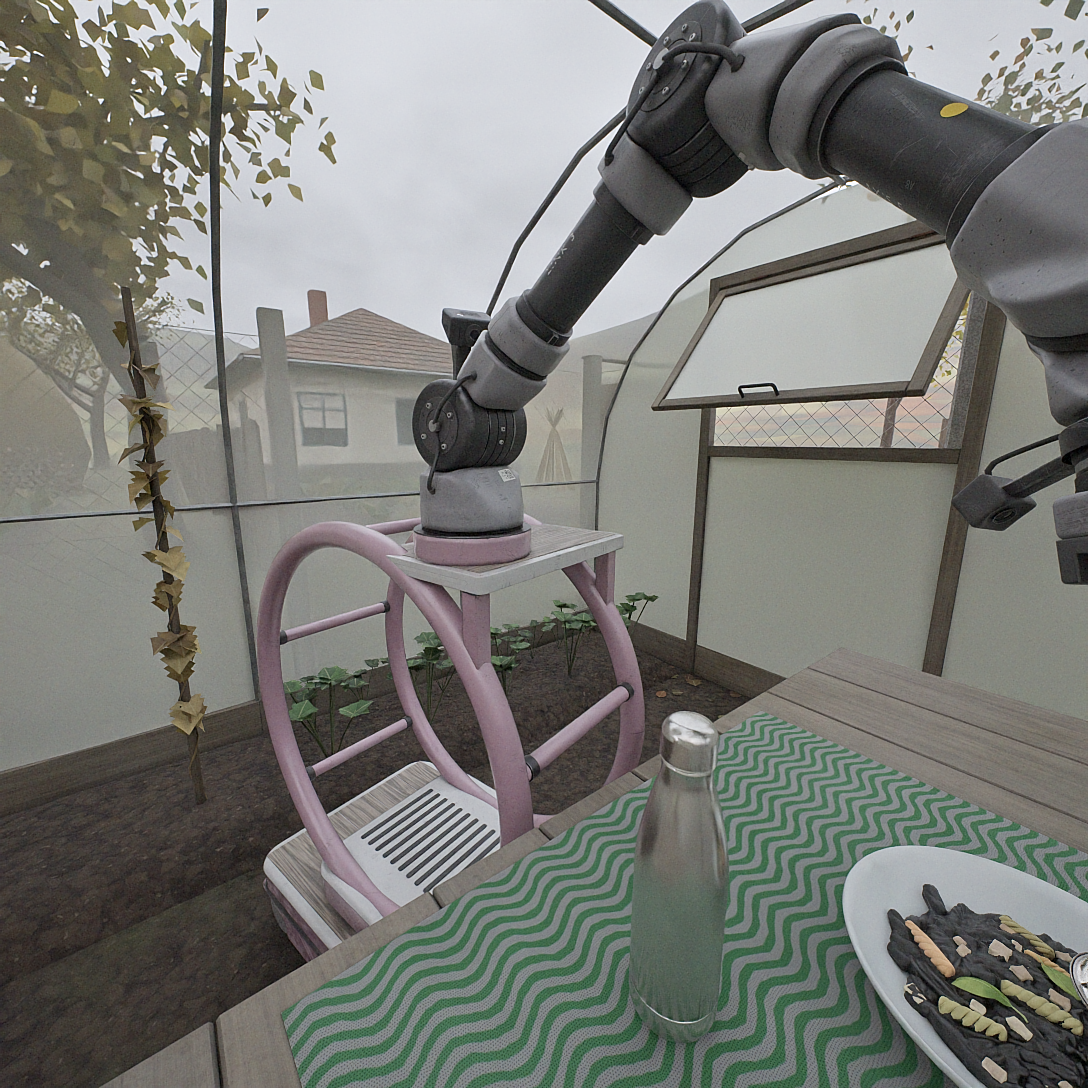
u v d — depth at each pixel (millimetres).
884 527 1798
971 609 1632
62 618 1568
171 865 1315
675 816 349
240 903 1281
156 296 1434
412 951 448
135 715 1727
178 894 1288
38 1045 985
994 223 248
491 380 628
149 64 1043
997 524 290
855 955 446
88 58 1005
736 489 2235
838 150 336
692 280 2279
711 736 344
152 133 1162
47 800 1613
